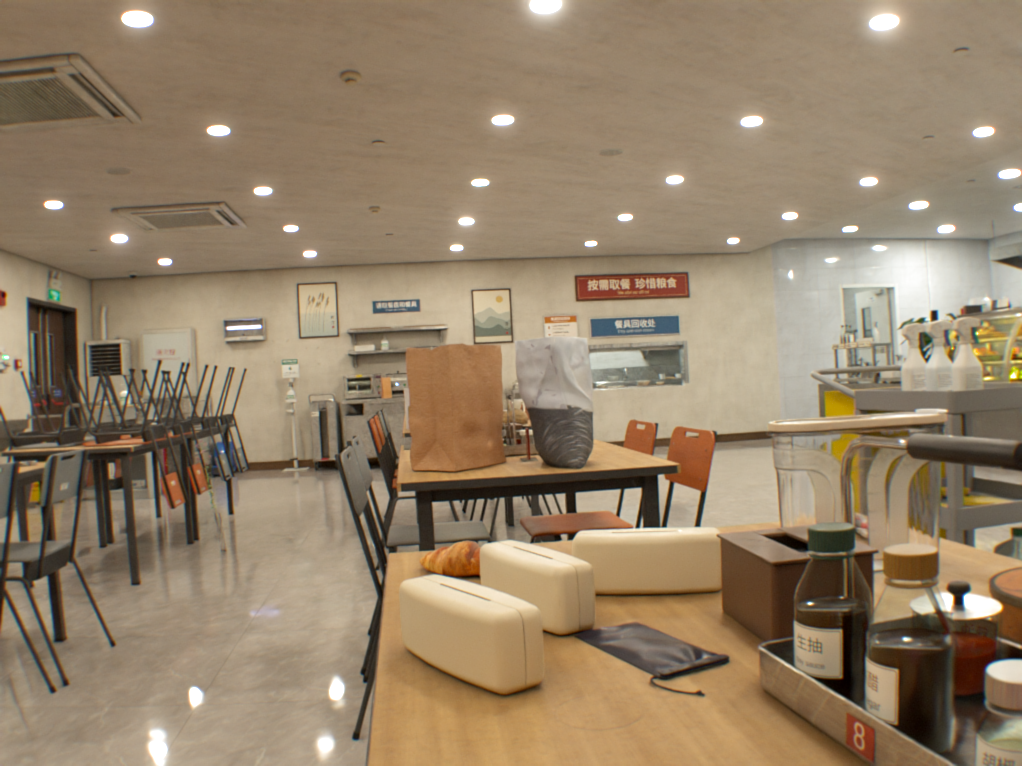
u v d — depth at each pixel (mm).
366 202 6874
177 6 3039
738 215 8244
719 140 5458
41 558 2693
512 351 10589
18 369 7840
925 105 4688
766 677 587
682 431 2649
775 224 8836
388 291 10417
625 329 10751
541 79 4189
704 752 504
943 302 11315
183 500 4532
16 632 3234
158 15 3096
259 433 10216
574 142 5403
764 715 553
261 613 3557
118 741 2170
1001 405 2137
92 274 9616
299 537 5430
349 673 2757
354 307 10367
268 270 10247
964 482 2669
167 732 2246
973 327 2194
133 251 8323
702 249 10539
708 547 886
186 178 5654
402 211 7331
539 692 631
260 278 10234
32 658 2895
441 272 10495
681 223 8598
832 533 547
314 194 6457
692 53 3883
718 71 4137
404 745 542
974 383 2166
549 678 661
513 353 10590
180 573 4401
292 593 3910
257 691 2592
